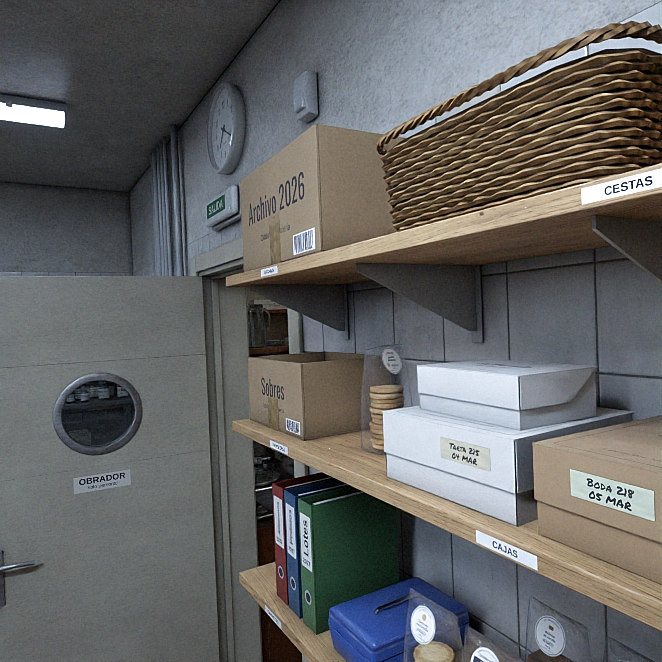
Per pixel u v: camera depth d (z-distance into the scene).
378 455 0.832
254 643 2.360
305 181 0.851
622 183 0.397
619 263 0.682
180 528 2.156
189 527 2.173
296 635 0.935
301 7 1.386
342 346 1.278
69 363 2.005
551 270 0.770
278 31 1.508
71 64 1.802
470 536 0.553
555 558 0.465
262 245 1.028
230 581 2.292
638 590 0.407
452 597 0.982
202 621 2.197
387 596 0.916
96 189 3.444
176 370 2.150
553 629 0.666
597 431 0.551
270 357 1.197
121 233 3.525
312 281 1.110
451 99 0.558
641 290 0.659
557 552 0.475
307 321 1.428
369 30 1.132
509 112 0.503
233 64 1.819
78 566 1.981
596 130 0.454
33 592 1.913
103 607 2.021
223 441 2.279
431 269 0.840
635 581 0.420
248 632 2.346
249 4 1.502
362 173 0.852
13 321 1.886
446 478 0.620
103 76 1.898
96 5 1.478
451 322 0.952
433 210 0.620
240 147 1.773
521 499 0.539
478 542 0.541
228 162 1.805
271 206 0.980
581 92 0.447
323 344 1.361
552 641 0.663
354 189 0.845
